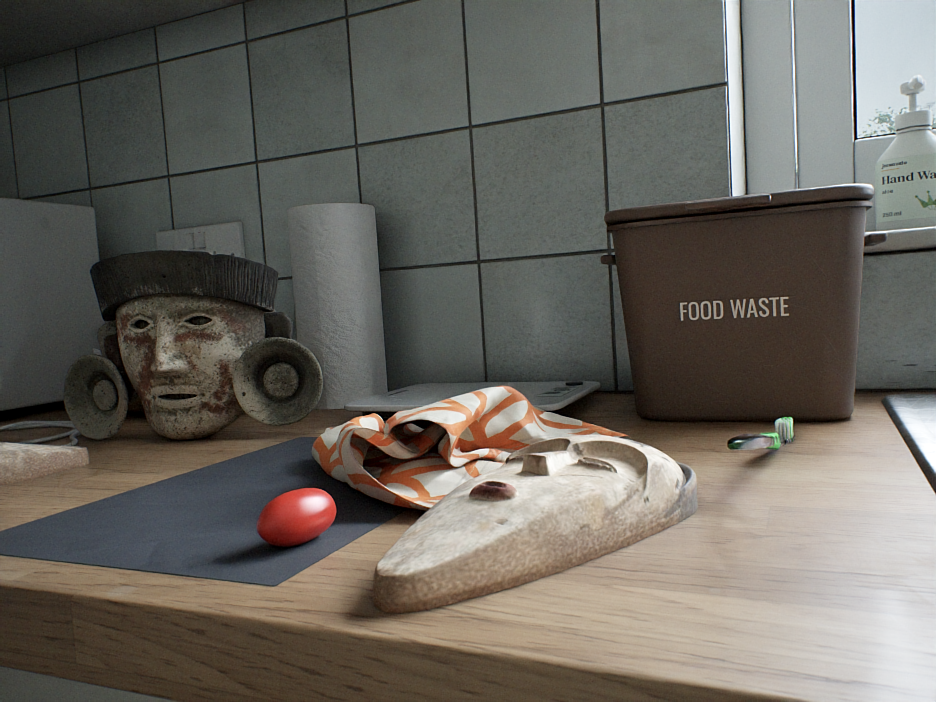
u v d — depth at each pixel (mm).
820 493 391
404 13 879
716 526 347
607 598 274
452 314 887
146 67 1045
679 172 769
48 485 530
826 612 252
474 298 874
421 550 288
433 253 890
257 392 678
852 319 566
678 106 764
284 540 345
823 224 555
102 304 695
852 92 874
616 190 797
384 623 264
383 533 368
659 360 614
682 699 212
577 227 817
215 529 393
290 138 958
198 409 677
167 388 673
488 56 841
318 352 828
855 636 235
